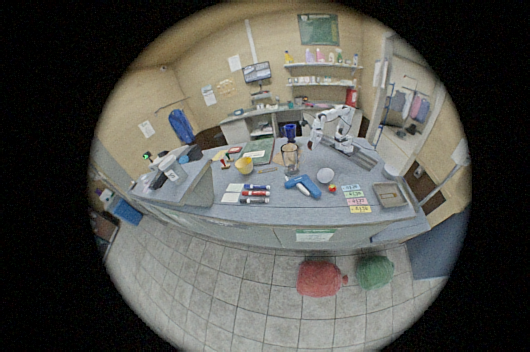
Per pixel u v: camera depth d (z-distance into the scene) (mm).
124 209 1238
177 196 320
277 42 1003
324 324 539
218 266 1033
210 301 748
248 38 936
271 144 735
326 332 478
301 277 723
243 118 1754
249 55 1184
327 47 964
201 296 776
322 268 748
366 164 482
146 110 963
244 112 2049
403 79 1545
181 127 1582
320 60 1086
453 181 276
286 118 2094
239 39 936
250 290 849
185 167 456
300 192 460
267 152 671
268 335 521
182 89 1529
